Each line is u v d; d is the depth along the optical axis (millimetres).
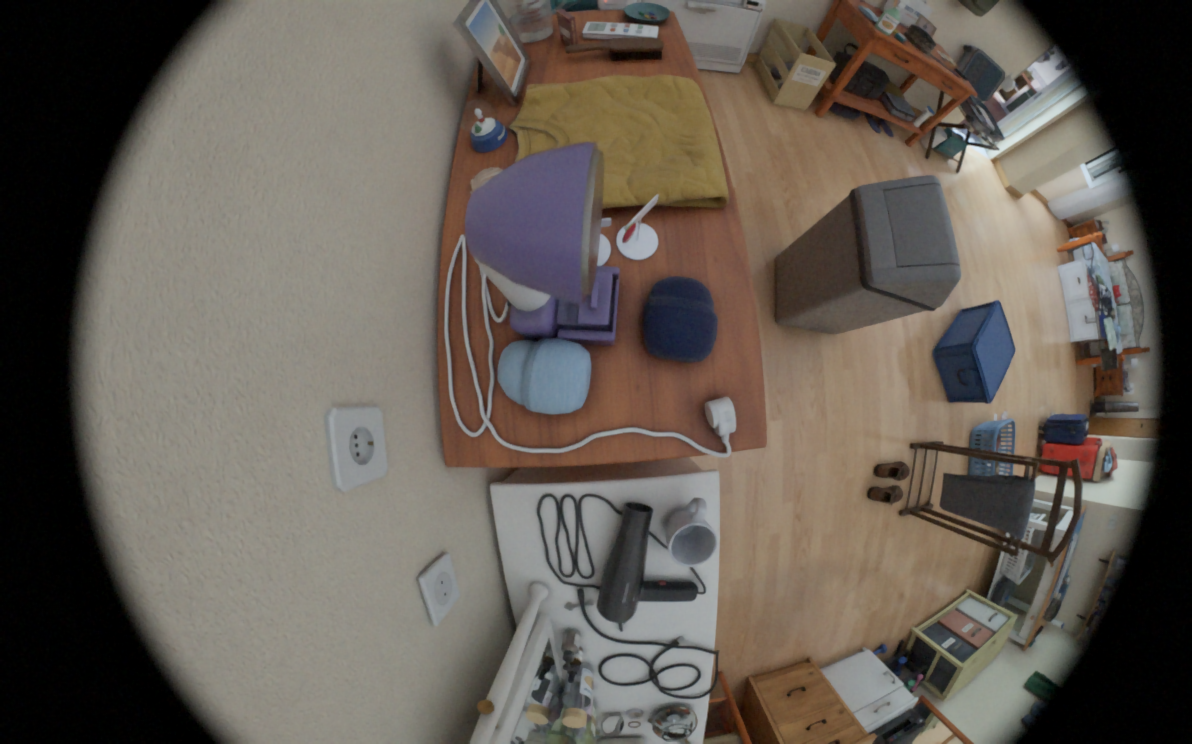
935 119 1081
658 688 533
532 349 388
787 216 1397
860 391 1346
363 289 293
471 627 415
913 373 1350
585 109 438
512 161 453
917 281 619
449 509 448
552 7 507
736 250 442
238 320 134
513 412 430
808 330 1363
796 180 1411
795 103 1397
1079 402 1318
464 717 286
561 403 386
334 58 154
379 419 303
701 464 1331
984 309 1142
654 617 563
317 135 178
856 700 852
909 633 1239
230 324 126
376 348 319
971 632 854
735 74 1461
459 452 426
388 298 342
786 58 1331
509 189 154
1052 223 1467
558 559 567
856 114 1377
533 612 478
